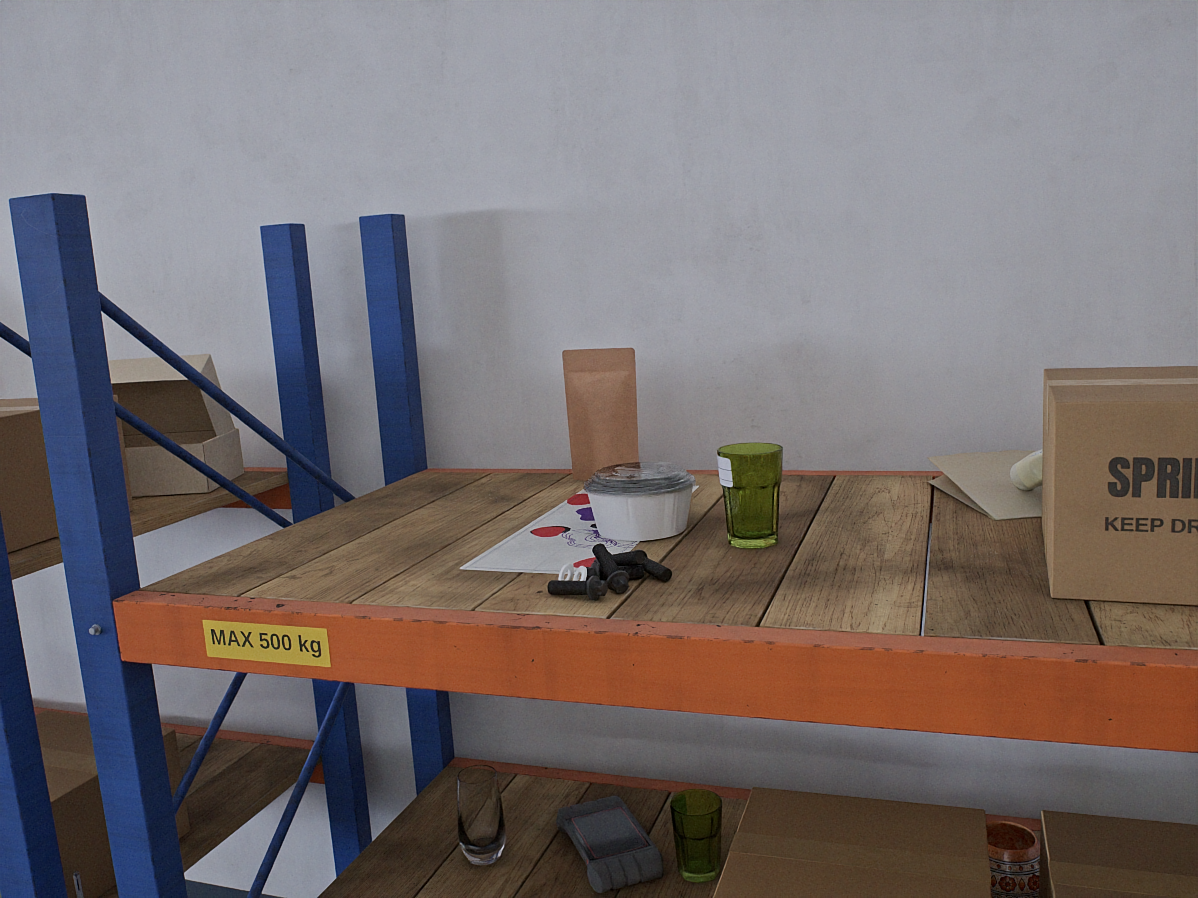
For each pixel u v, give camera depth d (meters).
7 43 2.179
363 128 1.936
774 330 1.750
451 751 2.041
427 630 1.071
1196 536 0.951
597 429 1.701
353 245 1.988
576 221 1.831
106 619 1.220
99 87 2.120
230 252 2.085
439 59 1.860
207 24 2.007
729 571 1.175
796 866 1.265
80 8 2.100
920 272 1.655
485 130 1.856
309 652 1.127
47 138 2.189
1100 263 1.565
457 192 1.896
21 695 1.342
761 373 1.771
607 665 1.008
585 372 1.709
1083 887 1.182
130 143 2.119
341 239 1.995
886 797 1.835
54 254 1.145
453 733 2.119
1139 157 1.521
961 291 1.639
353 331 2.023
